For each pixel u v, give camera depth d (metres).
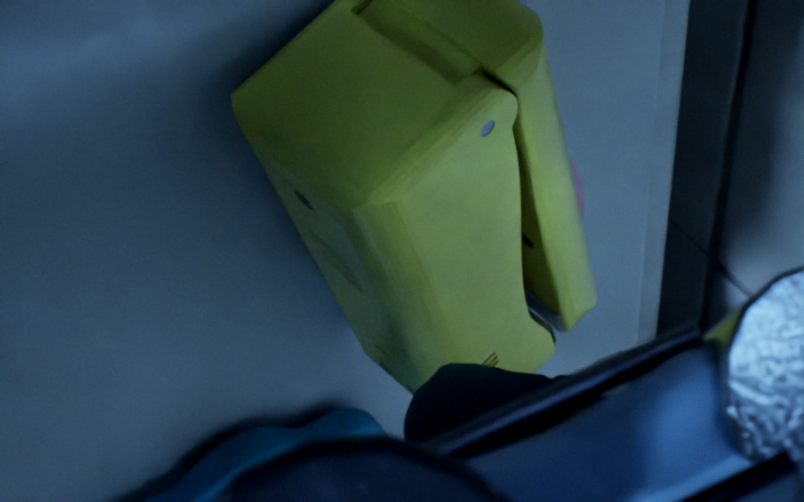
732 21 0.404
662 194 0.361
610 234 0.352
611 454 0.088
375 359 0.290
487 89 0.214
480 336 0.259
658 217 0.369
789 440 0.087
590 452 0.088
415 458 0.081
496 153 0.223
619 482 0.087
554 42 0.279
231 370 0.289
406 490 0.081
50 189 0.222
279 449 0.300
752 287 0.483
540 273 0.275
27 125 0.210
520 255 0.251
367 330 0.271
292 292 0.283
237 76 0.231
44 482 0.275
